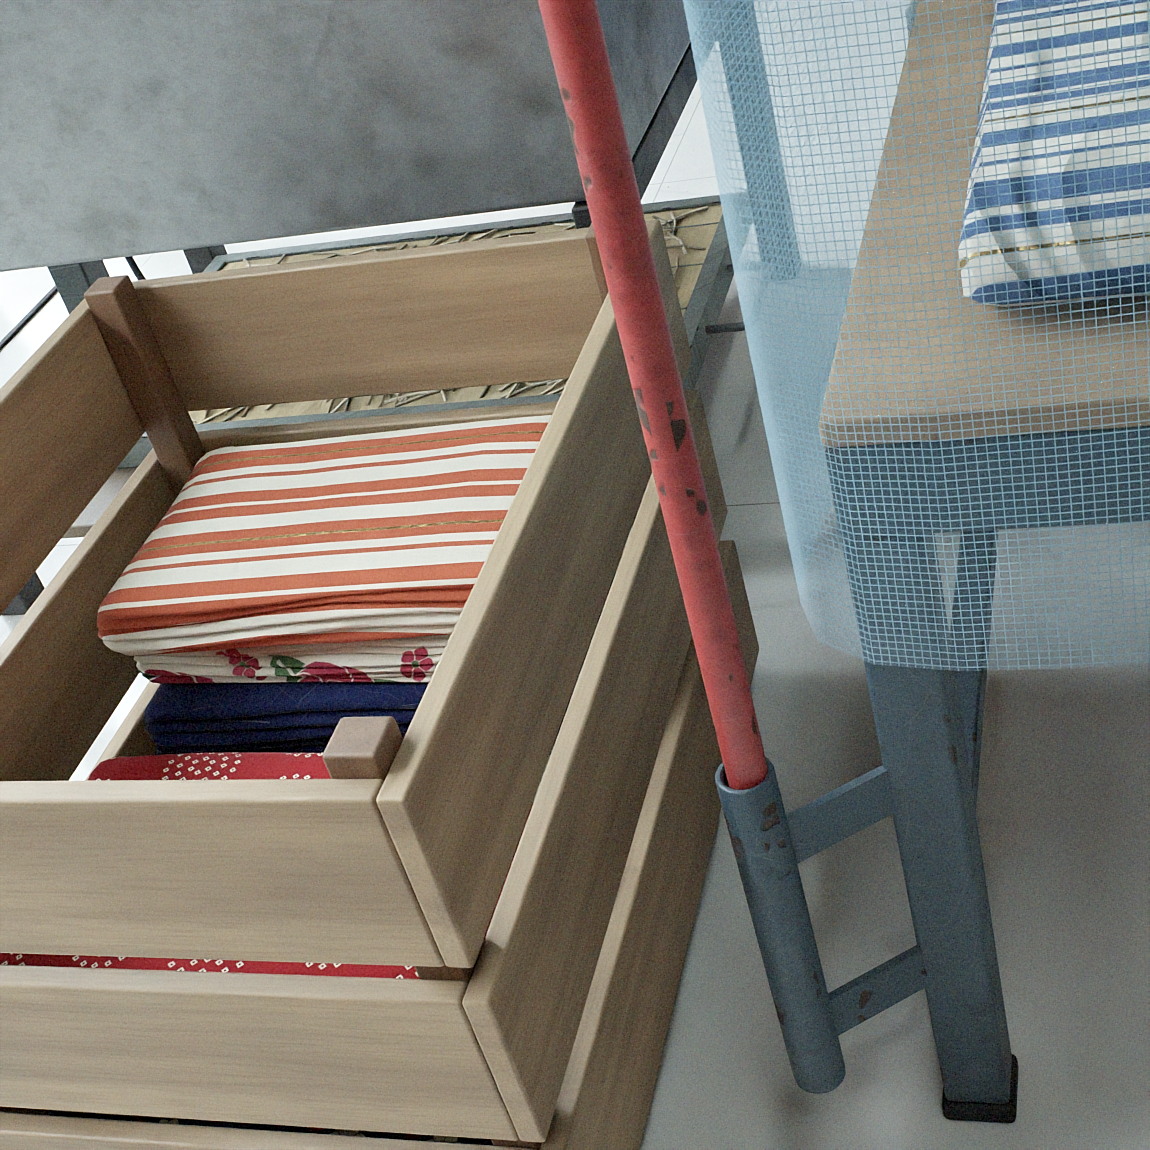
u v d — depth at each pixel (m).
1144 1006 0.844
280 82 1.045
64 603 0.985
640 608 0.863
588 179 0.512
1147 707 1.011
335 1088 0.715
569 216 1.517
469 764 0.647
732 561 1.049
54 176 1.126
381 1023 0.678
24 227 1.157
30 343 1.858
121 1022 0.722
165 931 0.673
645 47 1.120
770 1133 0.836
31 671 0.954
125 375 1.046
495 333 0.991
